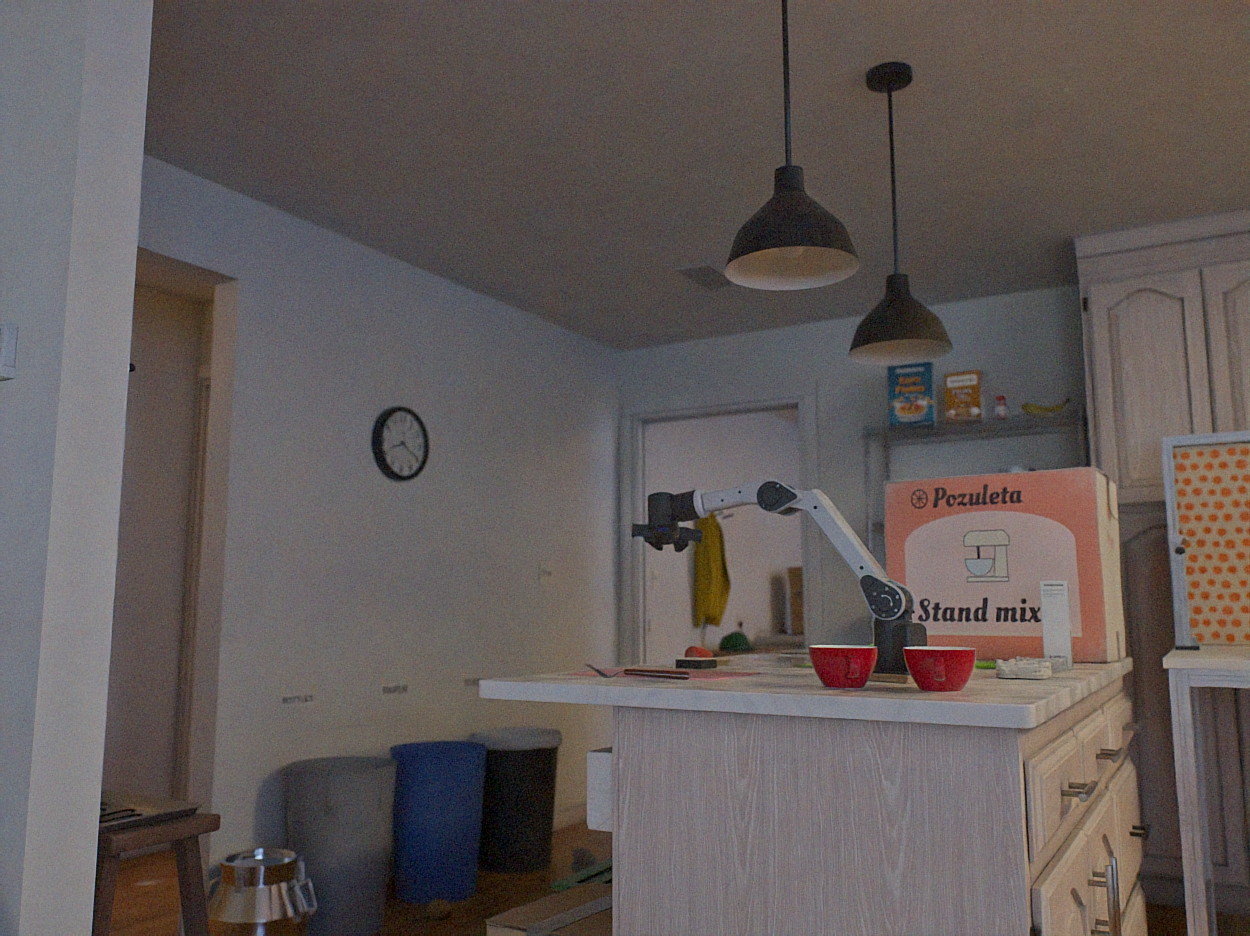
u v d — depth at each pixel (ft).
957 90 9.291
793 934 4.847
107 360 5.789
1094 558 7.679
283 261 12.082
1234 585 10.638
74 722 5.475
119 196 5.927
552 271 14.289
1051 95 9.382
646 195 11.656
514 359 15.925
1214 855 11.460
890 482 8.587
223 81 9.132
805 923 4.824
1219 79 9.098
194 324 15.701
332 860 10.637
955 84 9.185
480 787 12.442
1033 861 4.437
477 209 12.066
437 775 12.058
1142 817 11.872
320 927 10.579
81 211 5.719
